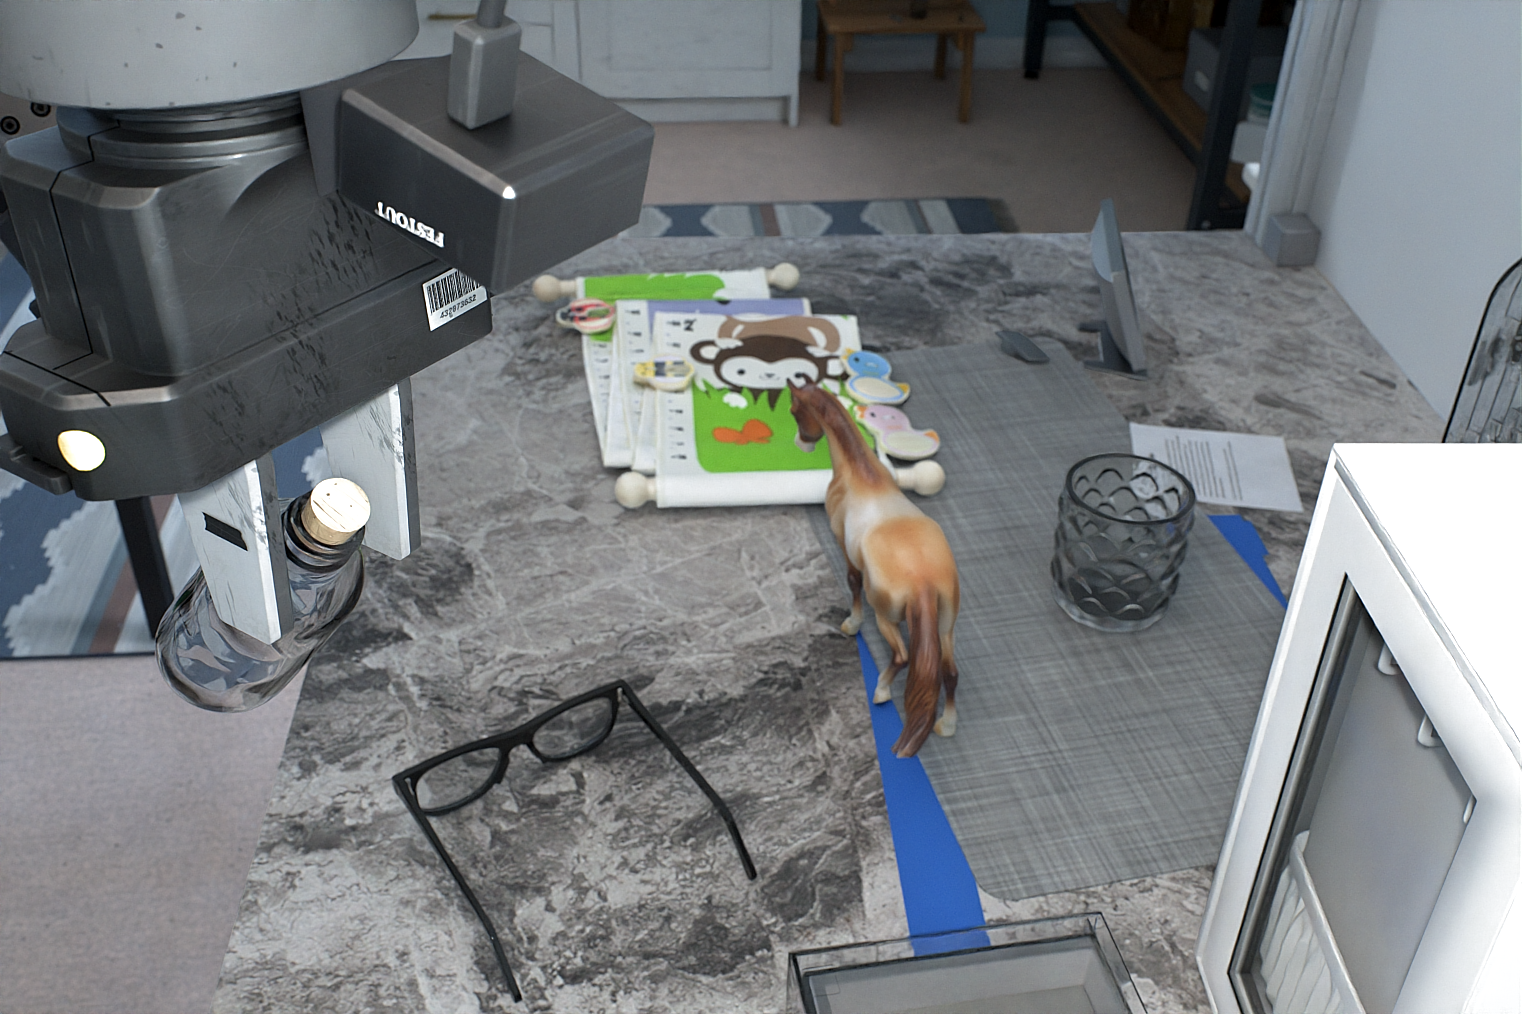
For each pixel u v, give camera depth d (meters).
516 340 1.272
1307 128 1.389
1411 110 1.230
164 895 1.773
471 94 0.264
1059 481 1.104
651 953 0.752
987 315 1.323
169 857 1.821
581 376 1.224
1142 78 3.562
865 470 0.881
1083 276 1.390
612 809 0.831
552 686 0.914
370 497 0.396
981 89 4.113
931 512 1.069
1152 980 0.743
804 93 4.066
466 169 0.261
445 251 0.274
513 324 1.295
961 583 1.001
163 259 0.296
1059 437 1.155
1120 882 0.794
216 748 1.975
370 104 0.269
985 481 1.103
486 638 0.950
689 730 0.884
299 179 0.316
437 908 0.773
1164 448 1.145
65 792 1.907
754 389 1.189
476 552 1.024
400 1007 0.723
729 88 3.773
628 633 0.956
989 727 0.887
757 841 0.814
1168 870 0.799
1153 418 1.184
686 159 3.669
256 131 0.302
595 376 1.204
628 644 0.947
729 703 0.904
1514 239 1.086
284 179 0.312
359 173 0.278
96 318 0.311
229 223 0.306
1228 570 1.018
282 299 0.323
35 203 0.304
